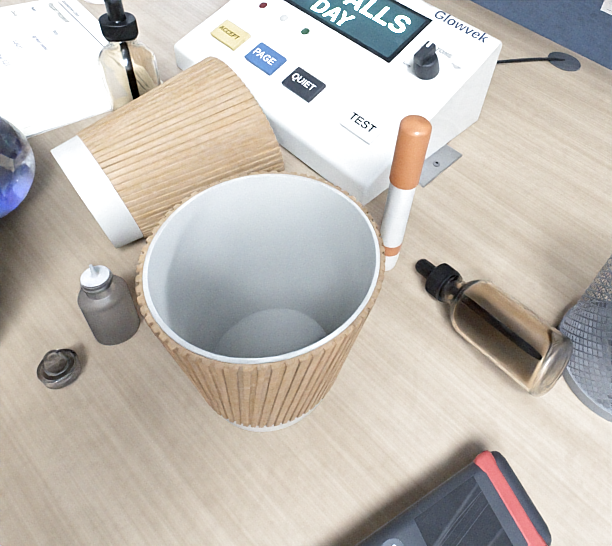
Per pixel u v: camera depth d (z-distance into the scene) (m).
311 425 0.269
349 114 0.403
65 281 0.304
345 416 0.276
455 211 0.406
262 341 0.295
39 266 0.308
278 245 0.281
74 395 0.260
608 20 0.617
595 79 0.615
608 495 0.270
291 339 0.299
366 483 0.254
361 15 0.463
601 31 0.628
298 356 0.187
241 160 0.321
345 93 0.419
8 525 0.218
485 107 0.526
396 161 0.282
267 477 0.248
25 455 0.237
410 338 0.317
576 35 0.651
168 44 0.508
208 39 0.465
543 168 0.468
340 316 0.283
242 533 0.230
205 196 0.237
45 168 0.365
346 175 0.382
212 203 0.242
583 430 0.293
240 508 0.237
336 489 0.250
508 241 0.393
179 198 0.306
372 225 0.240
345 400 0.282
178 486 0.239
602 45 0.636
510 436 0.283
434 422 0.282
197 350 0.181
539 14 0.670
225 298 0.282
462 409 0.290
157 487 0.237
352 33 0.453
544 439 0.286
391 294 0.338
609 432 0.295
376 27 0.454
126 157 0.288
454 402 0.292
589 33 0.639
